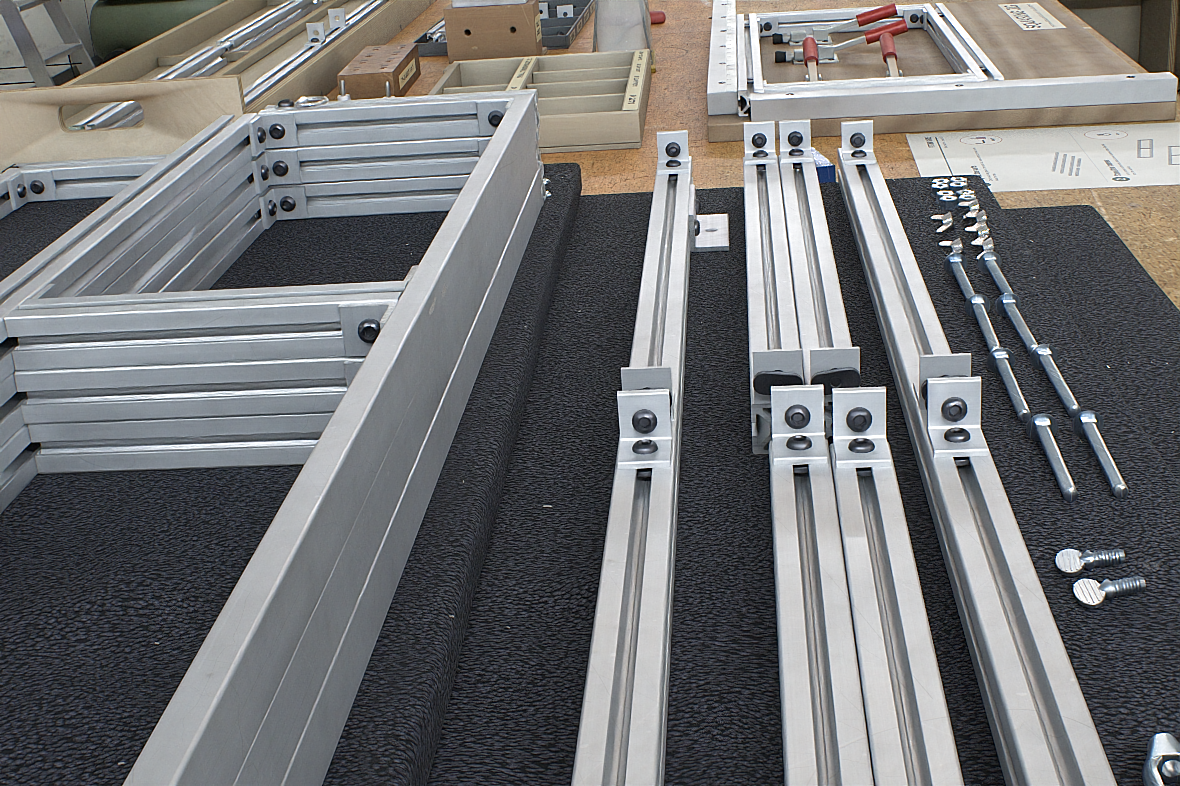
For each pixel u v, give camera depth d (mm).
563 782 507
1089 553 606
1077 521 646
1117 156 1361
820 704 508
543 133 1516
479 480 670
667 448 675
